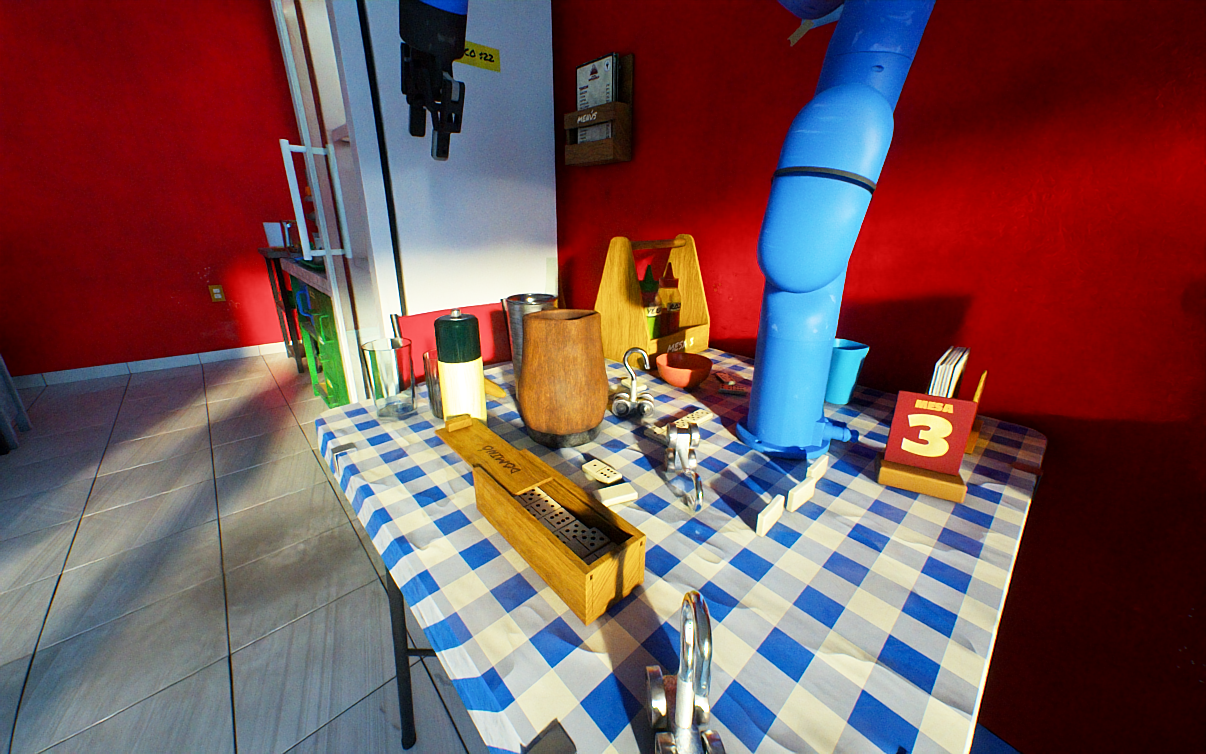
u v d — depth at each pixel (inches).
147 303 119.08
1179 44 20.88
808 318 21.12
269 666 42.73
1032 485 20.71
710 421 26.85
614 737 10.63
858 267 31.79
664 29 39.74
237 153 122.59
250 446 82.52
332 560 55.21
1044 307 25.40
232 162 122.40
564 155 53.19
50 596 51.40
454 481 20.73
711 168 38.93
